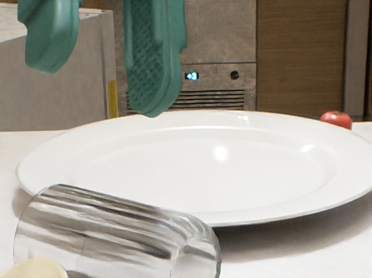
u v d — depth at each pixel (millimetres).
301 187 696
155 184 710
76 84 1864
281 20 3855
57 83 1809
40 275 416
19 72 1704
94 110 1936
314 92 3980
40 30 395
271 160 757
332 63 3931
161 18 429
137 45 441
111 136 796
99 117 1957
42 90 1772
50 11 392
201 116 839
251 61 3922
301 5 3831
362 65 3906
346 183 670
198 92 3974
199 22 3853
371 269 581
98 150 776
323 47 3903
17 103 1715
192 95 3988
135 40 444
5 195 721
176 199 679
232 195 684
